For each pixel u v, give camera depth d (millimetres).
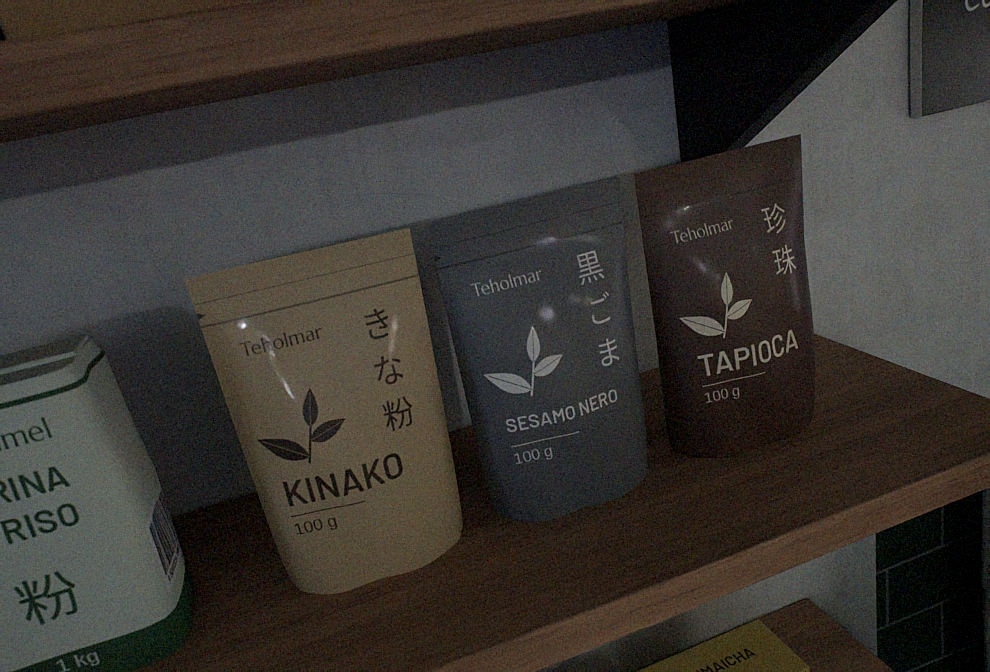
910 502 420
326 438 400
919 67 627
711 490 448
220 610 424
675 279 454
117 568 370
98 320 495
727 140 528
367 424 406
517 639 362
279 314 396
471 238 419
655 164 589
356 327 403
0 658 366
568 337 434
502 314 424
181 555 427
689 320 459
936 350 730
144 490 391
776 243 467
